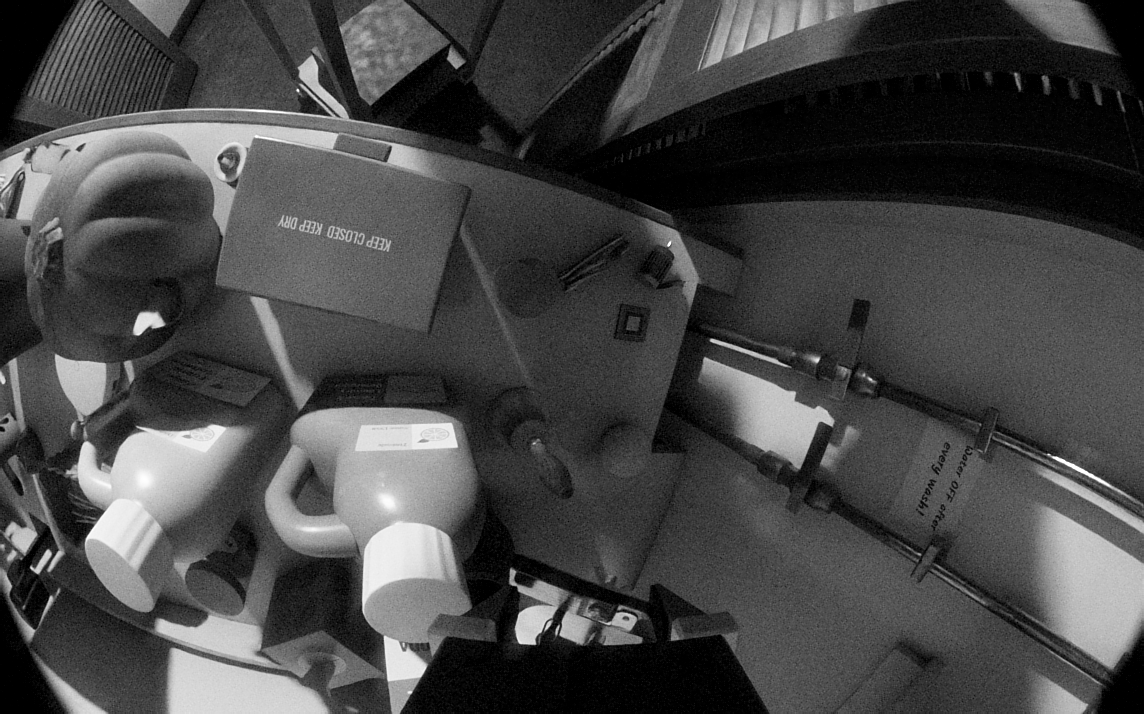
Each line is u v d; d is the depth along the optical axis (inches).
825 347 15.51
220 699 8.34
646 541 23.86
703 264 19.48
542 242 15.70
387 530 6.93
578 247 16.42
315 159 7.75
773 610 15.02
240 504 7.92
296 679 13.02
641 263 17.92
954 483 9.05
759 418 18.53
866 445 12.98
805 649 12.68
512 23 39.15
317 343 12.90
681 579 21.25
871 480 12.44
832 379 13.45
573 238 16.20
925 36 3.77
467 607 6.45
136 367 8.86
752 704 2.11
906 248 11.87
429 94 32.65
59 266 2.48
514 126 44.51
